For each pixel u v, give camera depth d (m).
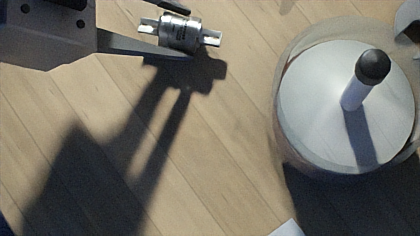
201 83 0.598
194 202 0.575
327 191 0.577
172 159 0.583
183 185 0.578
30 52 0.483
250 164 0.582
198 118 0.591
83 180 0.579
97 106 0.593
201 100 0.595
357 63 0.451
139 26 0.592
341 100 0.522
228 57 0.604
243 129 0.589
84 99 0.595
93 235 0.568
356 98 0.496
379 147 0.533
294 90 0.543
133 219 0.571
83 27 0.479
